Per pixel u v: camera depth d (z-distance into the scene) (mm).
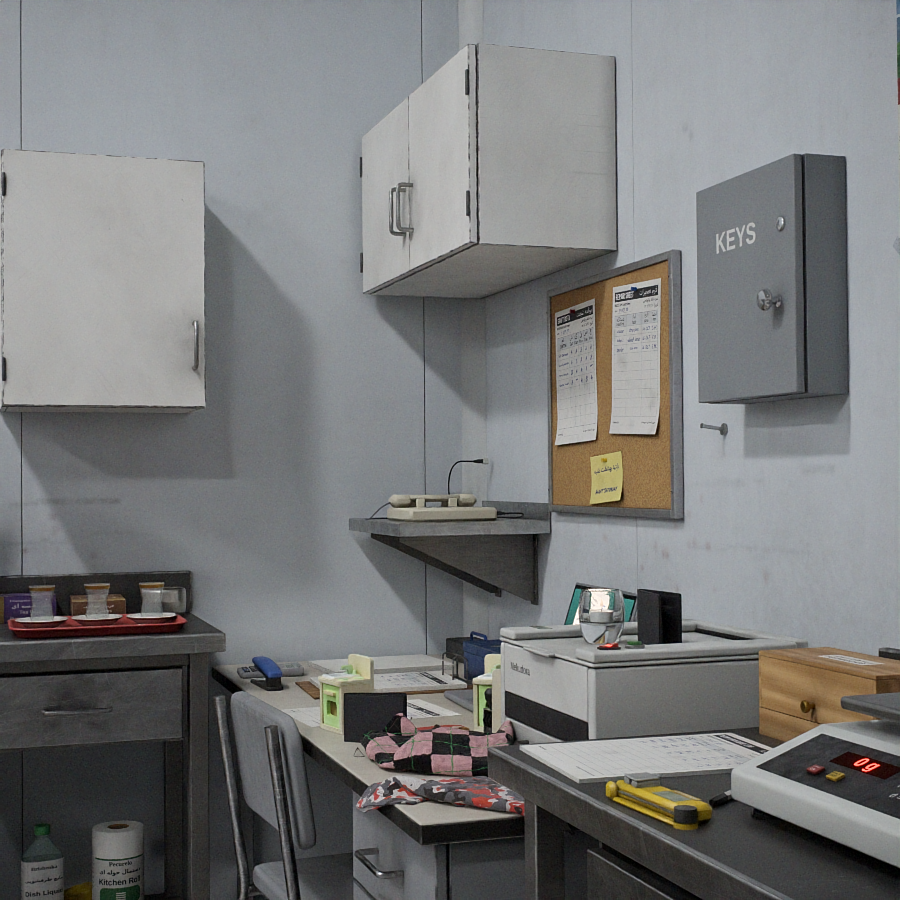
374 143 3419
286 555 3481
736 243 2252
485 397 3609
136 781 3353
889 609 2027
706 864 1278
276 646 3469
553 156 2831
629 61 2824
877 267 2053
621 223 2860
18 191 3042
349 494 3536
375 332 3567
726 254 2282
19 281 3039
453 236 2863
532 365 3313
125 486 3359
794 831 1374
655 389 2682
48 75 3322
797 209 2097
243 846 2724
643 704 1964
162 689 2912
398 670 3241
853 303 2109
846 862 1263
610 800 1512
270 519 3470
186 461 3407
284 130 3502
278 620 3472
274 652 3467
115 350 3102
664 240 2682
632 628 2290
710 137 2515
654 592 2179
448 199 2892
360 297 3556
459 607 3625
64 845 3297
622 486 2819
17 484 3281
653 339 2688
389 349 3578
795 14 2256
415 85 3615
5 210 3033
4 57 3291
